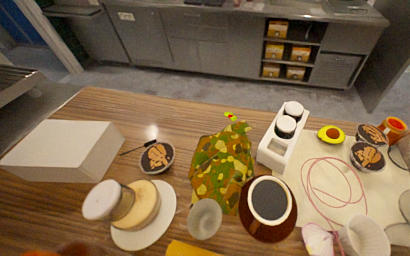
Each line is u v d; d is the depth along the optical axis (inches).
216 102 78.83
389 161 22.53
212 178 19.52
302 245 16.30
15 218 17.16
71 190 19.08
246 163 20.71
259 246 16.16
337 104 80.09
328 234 15.77
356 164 20.42
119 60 92.14
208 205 16.82
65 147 18.50
